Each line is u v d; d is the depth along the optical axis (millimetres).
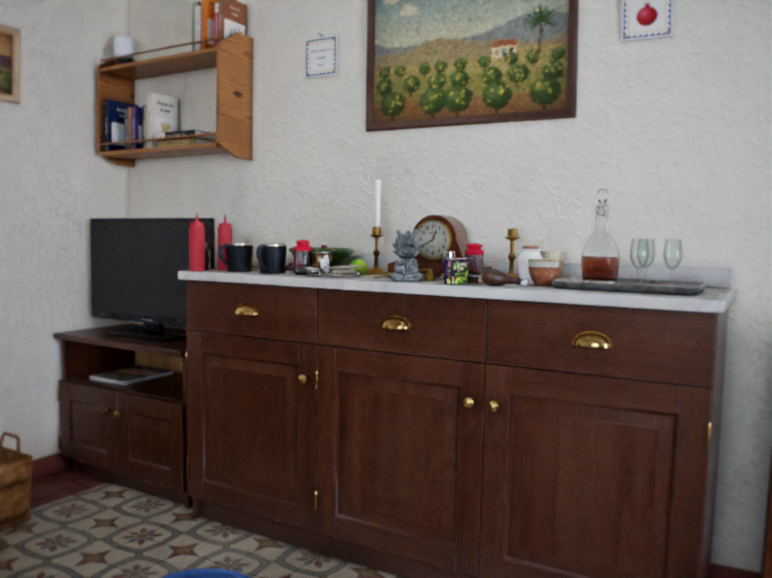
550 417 1797
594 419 1740
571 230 2196
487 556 1909
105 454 2793
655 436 1666
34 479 2857
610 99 2109
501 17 2258
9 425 2766
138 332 2864
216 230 2955
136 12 3128
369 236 2573
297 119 2706
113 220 2925
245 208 2866
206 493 2444
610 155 2120
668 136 2032
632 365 1683
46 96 2829
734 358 1978
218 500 2416
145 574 2081
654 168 2058
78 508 2570
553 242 2227
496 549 1894
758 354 1946
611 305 1678
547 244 2238
